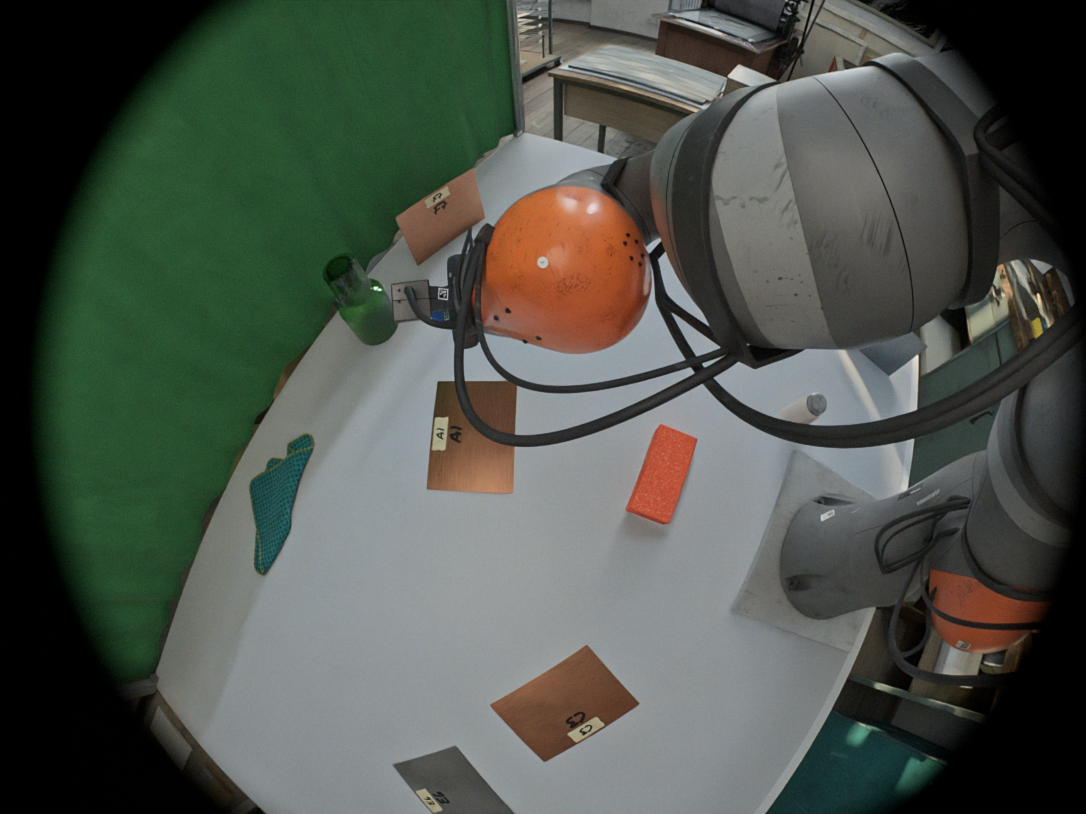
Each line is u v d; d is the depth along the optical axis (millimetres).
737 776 426
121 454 345
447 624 551
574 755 464
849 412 682
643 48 3150
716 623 549
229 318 519
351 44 398
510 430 668
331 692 485
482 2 541
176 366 432
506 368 710
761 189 113
